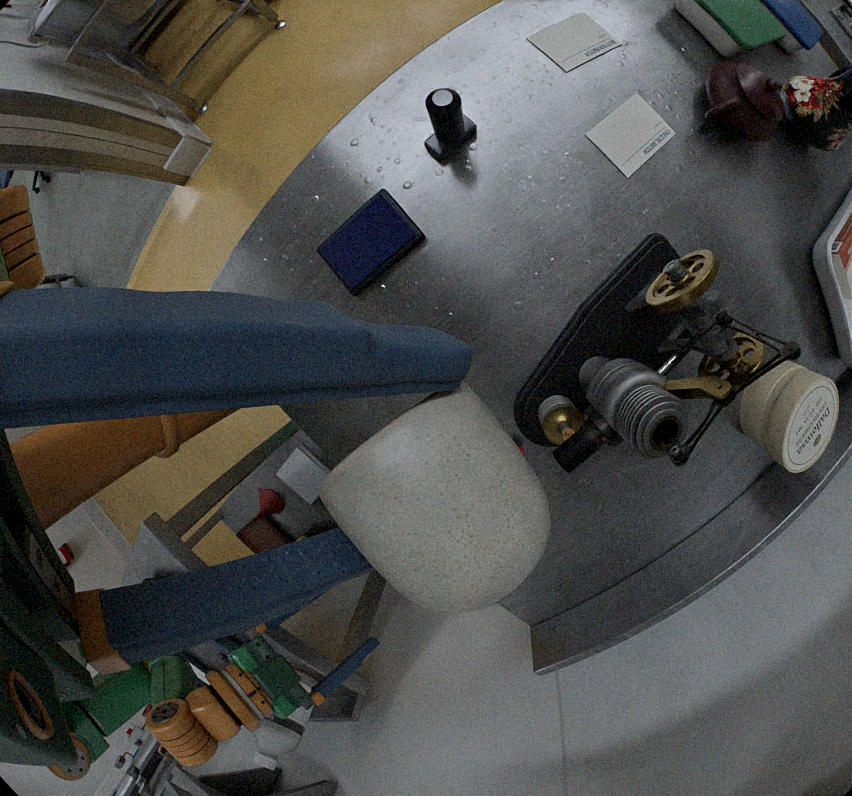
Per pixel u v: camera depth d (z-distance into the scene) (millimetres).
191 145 918
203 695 170
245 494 1203
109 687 159
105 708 135
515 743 298
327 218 280
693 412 287
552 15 179
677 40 158
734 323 168
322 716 485
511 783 237
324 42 828
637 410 167
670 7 137
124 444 371
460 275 283
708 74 152
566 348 275
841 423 211
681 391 166
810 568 189
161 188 1094
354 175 264
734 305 247
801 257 208
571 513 342
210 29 779
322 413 344
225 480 665
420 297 294
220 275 311
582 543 354
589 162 233
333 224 282
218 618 65
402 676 567
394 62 850
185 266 1204
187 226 1144
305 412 347
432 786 283
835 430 217
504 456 85
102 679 164
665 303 171
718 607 268
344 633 871
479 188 256
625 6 154
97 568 1691
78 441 288
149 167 839
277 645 475
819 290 212
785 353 108
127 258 1230
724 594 275
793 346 104
